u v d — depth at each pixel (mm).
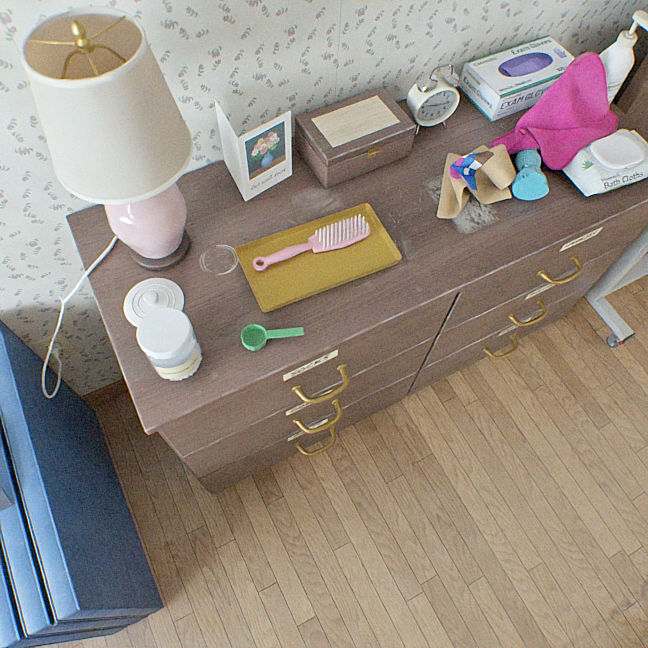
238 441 1091
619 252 1327
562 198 1064
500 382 1738
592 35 1328
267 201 1030
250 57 920
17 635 836
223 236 987
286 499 1540
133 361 864
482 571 1468
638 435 1670
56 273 1120
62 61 690
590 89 1091
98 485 1293
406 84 1160
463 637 1390
